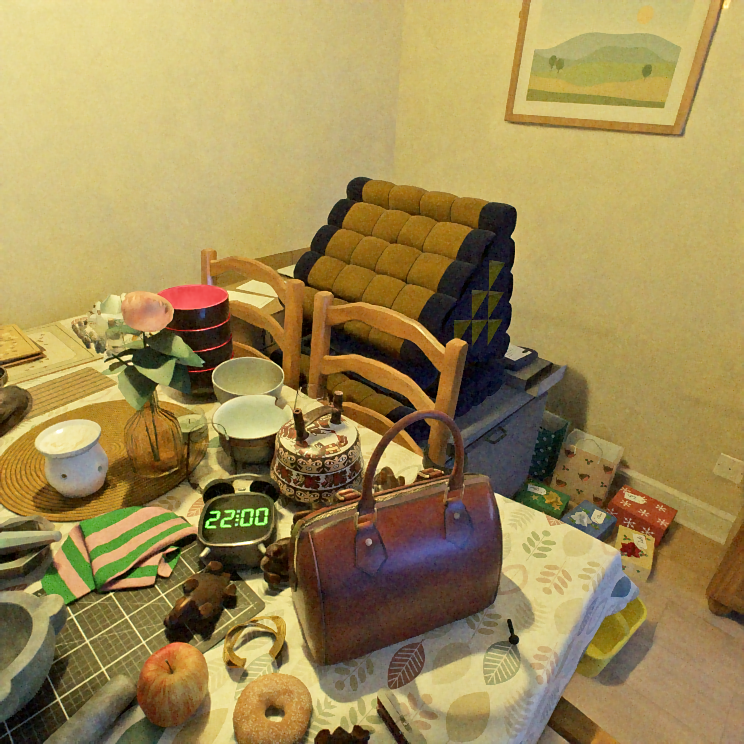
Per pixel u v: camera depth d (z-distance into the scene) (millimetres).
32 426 1046
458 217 1378
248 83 1720
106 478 916
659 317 1823
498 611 723
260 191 1905
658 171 1680
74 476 831
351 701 606
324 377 1256
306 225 2127
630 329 1905
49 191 1409
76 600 702
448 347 973
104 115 1441
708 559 1841
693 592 1712
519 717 601
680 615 1631
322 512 616
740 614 1646
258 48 1701
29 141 1336
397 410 1365
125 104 1470
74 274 1533
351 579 597
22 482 896
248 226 1921
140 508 829
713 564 1822
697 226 1657
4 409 1044
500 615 717
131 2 1391
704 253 1668
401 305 1331
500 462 1767
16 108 1292
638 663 1483
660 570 1786
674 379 1858
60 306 1536
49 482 839
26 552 740
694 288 1720
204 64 1592
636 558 1750
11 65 1255
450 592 659
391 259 1408
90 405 1115
